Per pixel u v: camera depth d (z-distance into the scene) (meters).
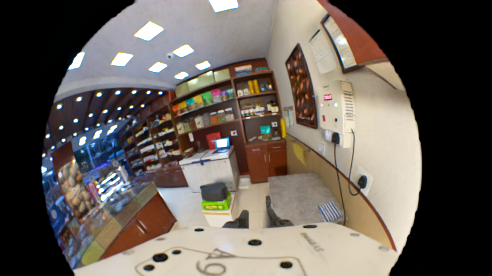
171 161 3.165
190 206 2.174
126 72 0.770
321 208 0.529
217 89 1.905
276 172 2.176
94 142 2.058
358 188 0.333
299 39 0.399
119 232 0.737
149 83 1.372
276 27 0.548
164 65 1.152
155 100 2.407
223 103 2.222
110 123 1.873
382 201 0.149
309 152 1.003
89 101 0.577
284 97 1.435
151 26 0.277
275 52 1.015
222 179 2.262
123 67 0.628
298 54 0.546
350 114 0.293
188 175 2.396
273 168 2.153
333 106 0.362
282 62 0.972
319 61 0.372
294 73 0.801
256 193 2.147
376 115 0.151
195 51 1.087
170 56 0.938
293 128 1.397
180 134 2.383
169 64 1.192
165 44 0.682
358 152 0.326
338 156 0.520
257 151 2.071
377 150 0.189
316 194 0.654
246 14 0.430
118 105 1.370
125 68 0.676
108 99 0.935
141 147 3.002
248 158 2.166
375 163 0.209
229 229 0.058
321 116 0.507
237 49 1.251
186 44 0.844
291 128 1.489
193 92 1.944
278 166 2.114
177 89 2.104
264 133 2.064
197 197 2.430
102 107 1.024
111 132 2.722
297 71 0.722
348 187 0.424
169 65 1.221
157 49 0.704
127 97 1.333
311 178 0.829
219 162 2.109
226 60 1.612
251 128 2.357
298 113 1.069
